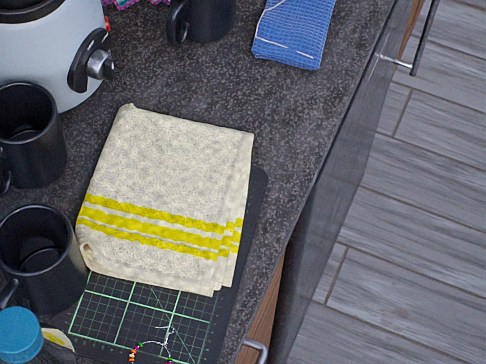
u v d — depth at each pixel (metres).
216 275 1.059
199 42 1.229
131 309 1.048
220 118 1.177
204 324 1.042
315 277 1.840
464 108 2.290
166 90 1.195
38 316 1.045
